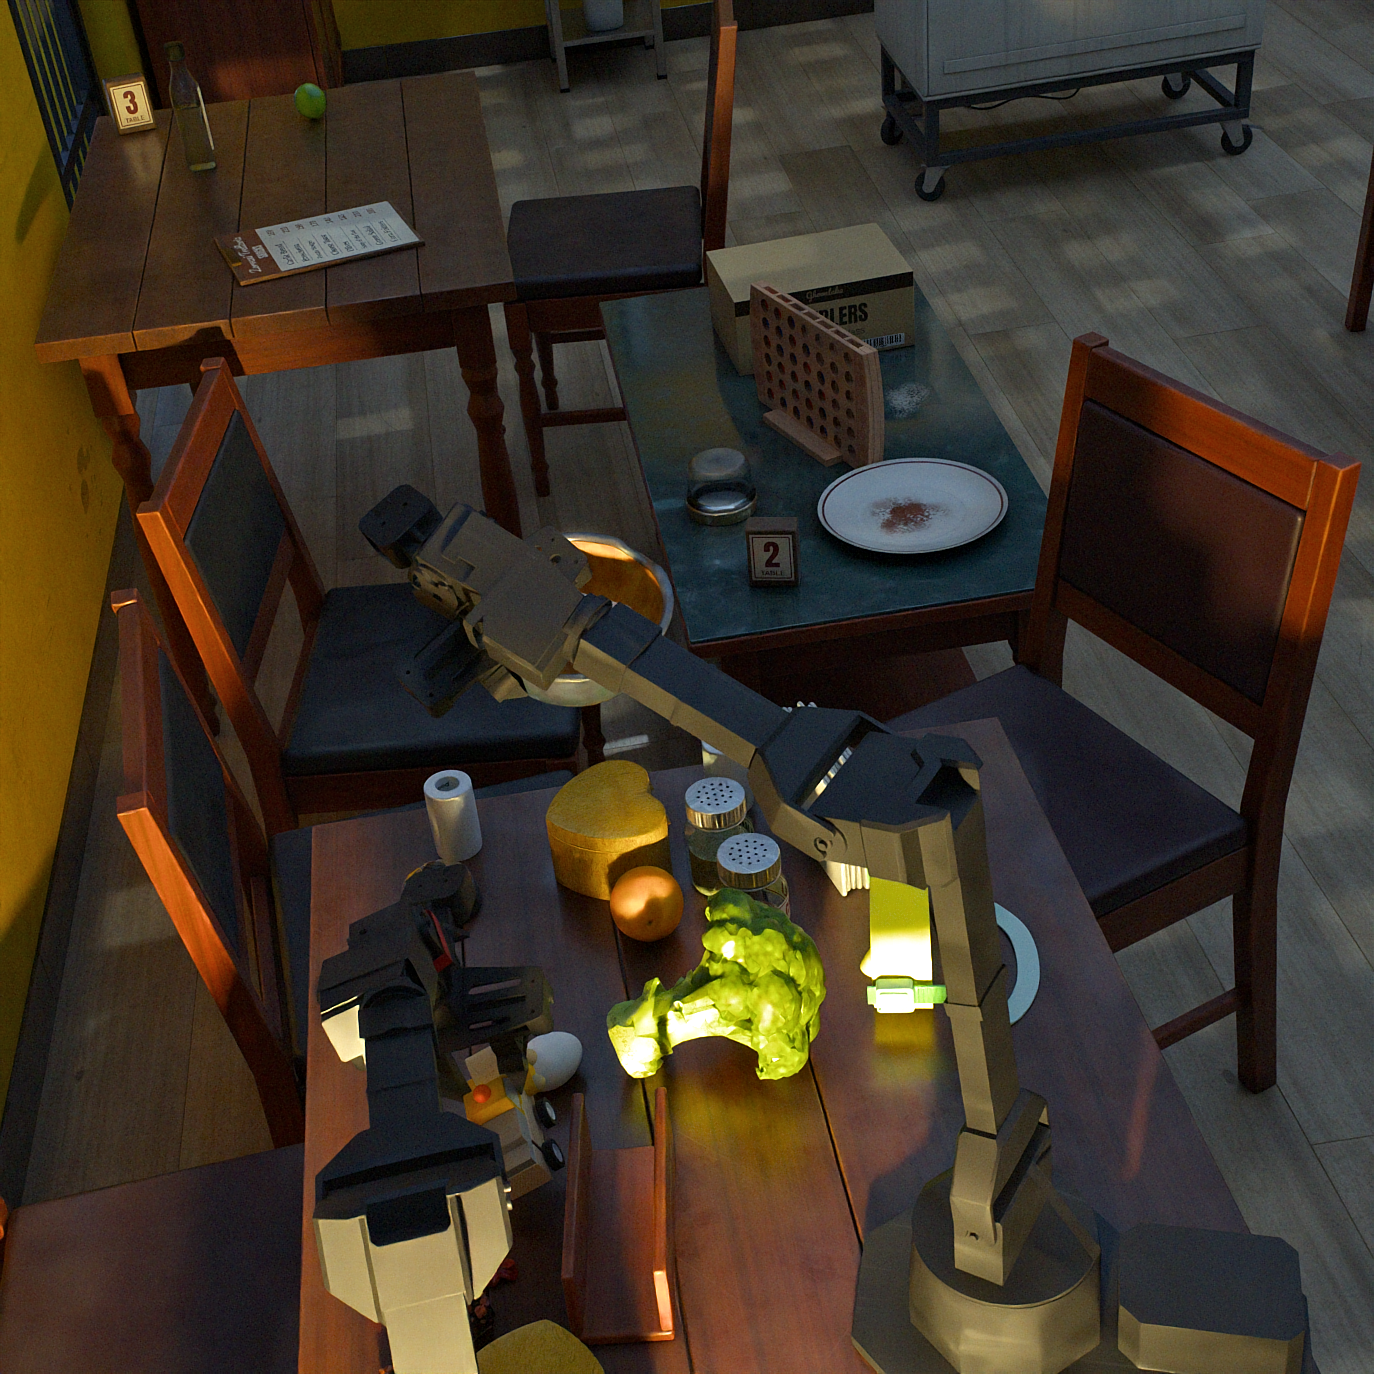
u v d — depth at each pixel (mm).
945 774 1182
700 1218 1484
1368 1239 2352
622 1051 1579
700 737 1212
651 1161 1519
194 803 2184
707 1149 1537
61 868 3008
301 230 3168
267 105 3708
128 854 3152
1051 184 5067
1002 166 5199
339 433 4295
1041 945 1690
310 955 1763
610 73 6109
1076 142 4987
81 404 3701
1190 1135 1510
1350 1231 2363
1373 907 2804
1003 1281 1311
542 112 5875
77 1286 1873
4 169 3415
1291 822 2966
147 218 3286
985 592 2684
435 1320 1005
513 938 1756
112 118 3638
